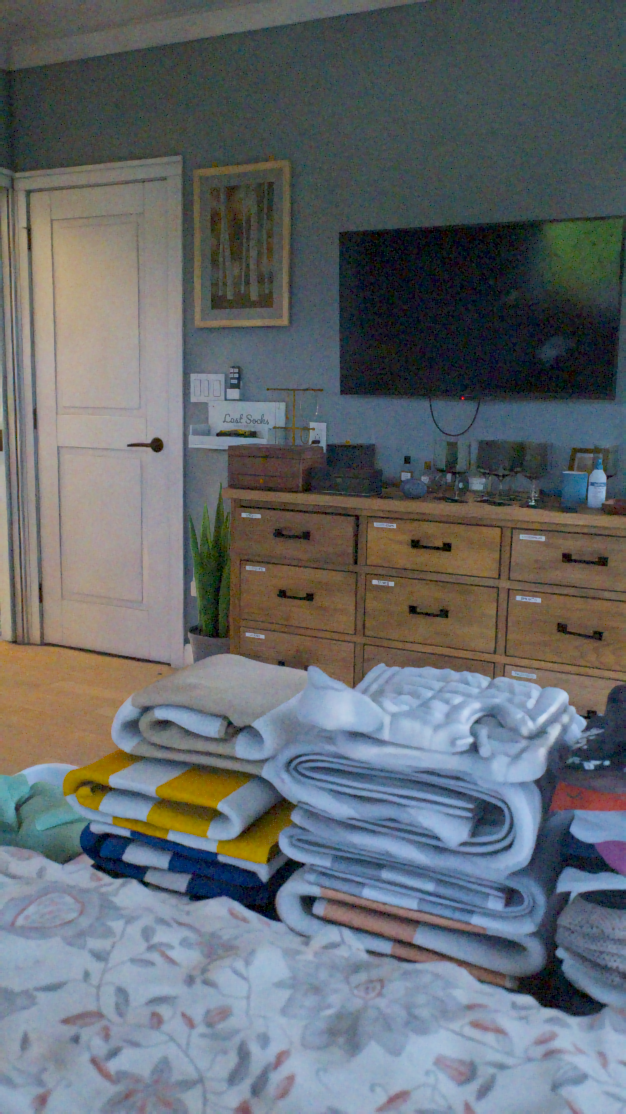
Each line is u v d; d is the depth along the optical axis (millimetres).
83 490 4190
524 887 1041
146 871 1253
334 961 847
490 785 999
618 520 2701
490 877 1003
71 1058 707
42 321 4146
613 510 2739
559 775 1106
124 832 1261
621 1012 782
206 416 3851
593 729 1114
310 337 3597
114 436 4069
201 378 3827
